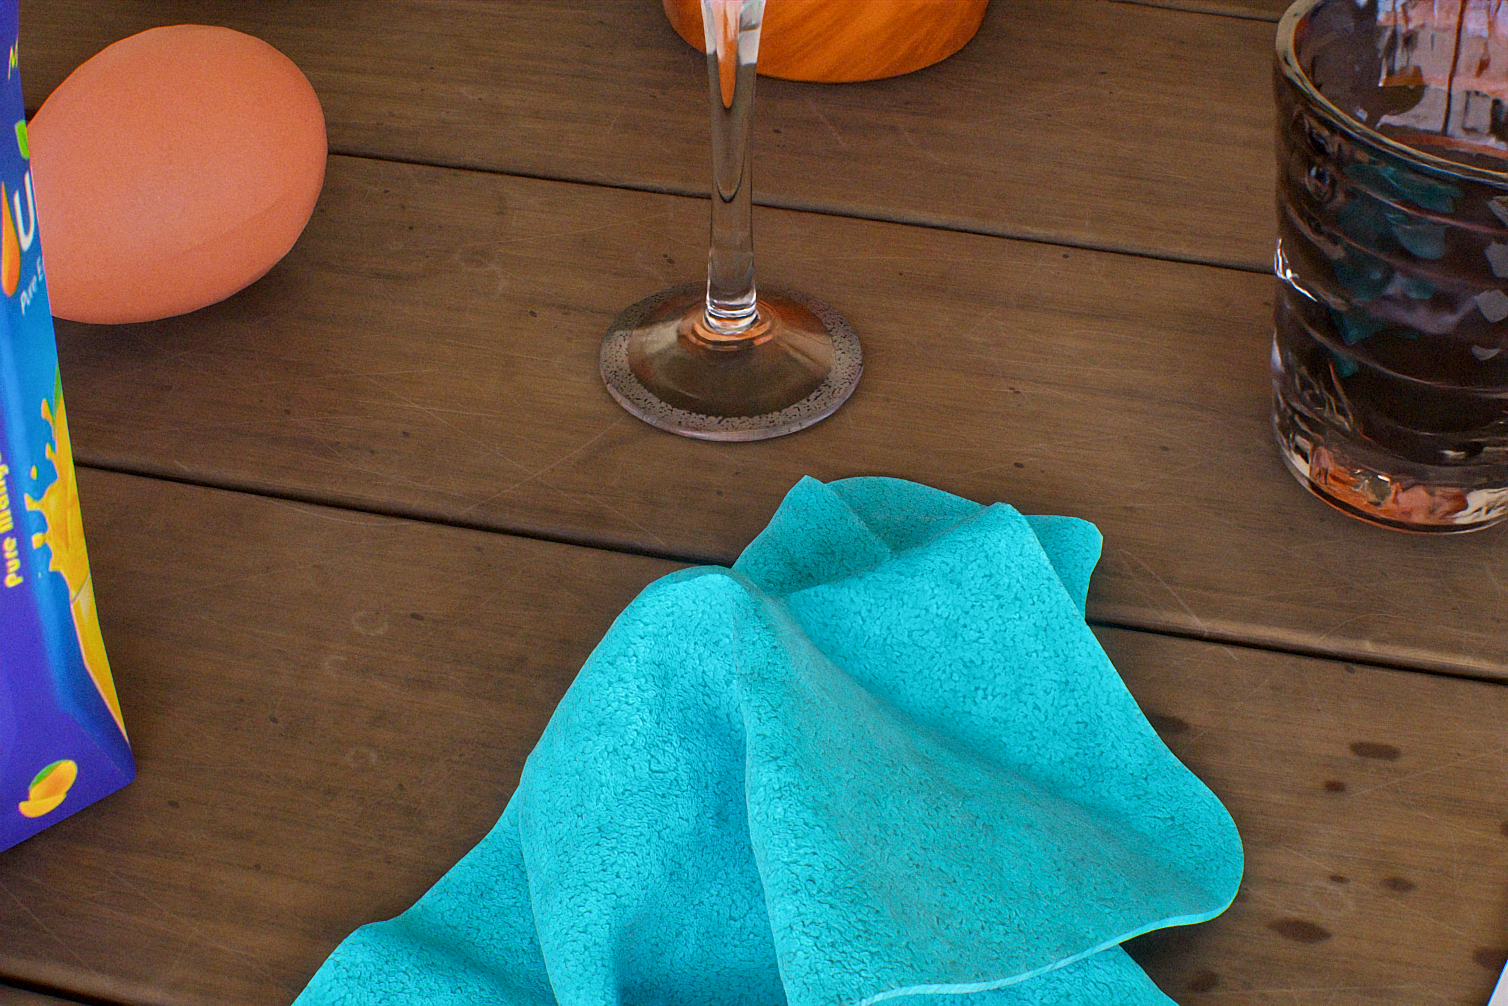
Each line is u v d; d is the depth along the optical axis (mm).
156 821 365
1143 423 452
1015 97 552
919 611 370
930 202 514
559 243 499
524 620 405
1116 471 440
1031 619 375
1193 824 364
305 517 426
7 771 345
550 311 479
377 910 352
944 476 438
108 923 348
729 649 337
